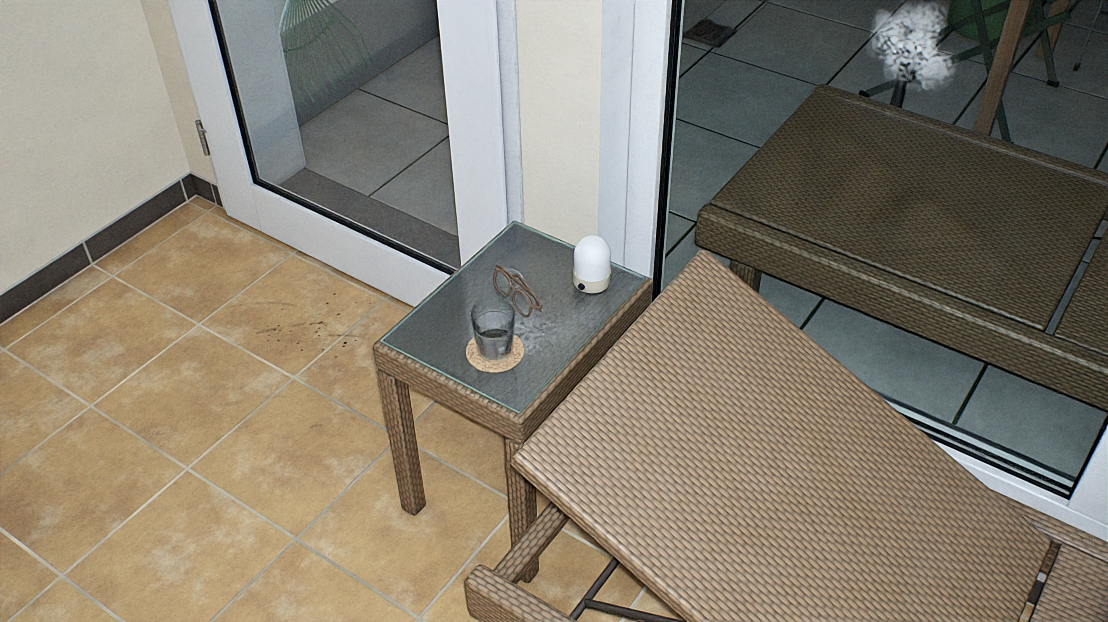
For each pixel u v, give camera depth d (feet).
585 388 5.218
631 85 6.587
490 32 6.413
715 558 4.982
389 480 7.422
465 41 6.577
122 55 8.595
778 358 5.724
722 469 5.246
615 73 6.369
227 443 7.679
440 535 7.088
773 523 5.186
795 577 5.074
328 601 6.742
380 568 6.911
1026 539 5.663
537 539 6.007
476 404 5.896
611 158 6.763
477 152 7.107
